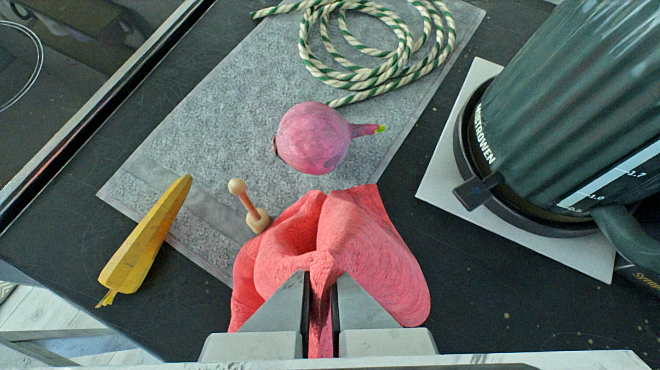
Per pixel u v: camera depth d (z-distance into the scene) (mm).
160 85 408
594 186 259
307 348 102
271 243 229
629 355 70
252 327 94
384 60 423
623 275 327
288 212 327
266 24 442
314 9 448
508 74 296
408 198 358
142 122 387
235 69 414
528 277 329
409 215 351
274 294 110
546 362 68
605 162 238
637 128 211
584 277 330
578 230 317
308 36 436
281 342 84
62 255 329
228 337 85
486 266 332
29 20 423
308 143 302
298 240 277
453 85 416
